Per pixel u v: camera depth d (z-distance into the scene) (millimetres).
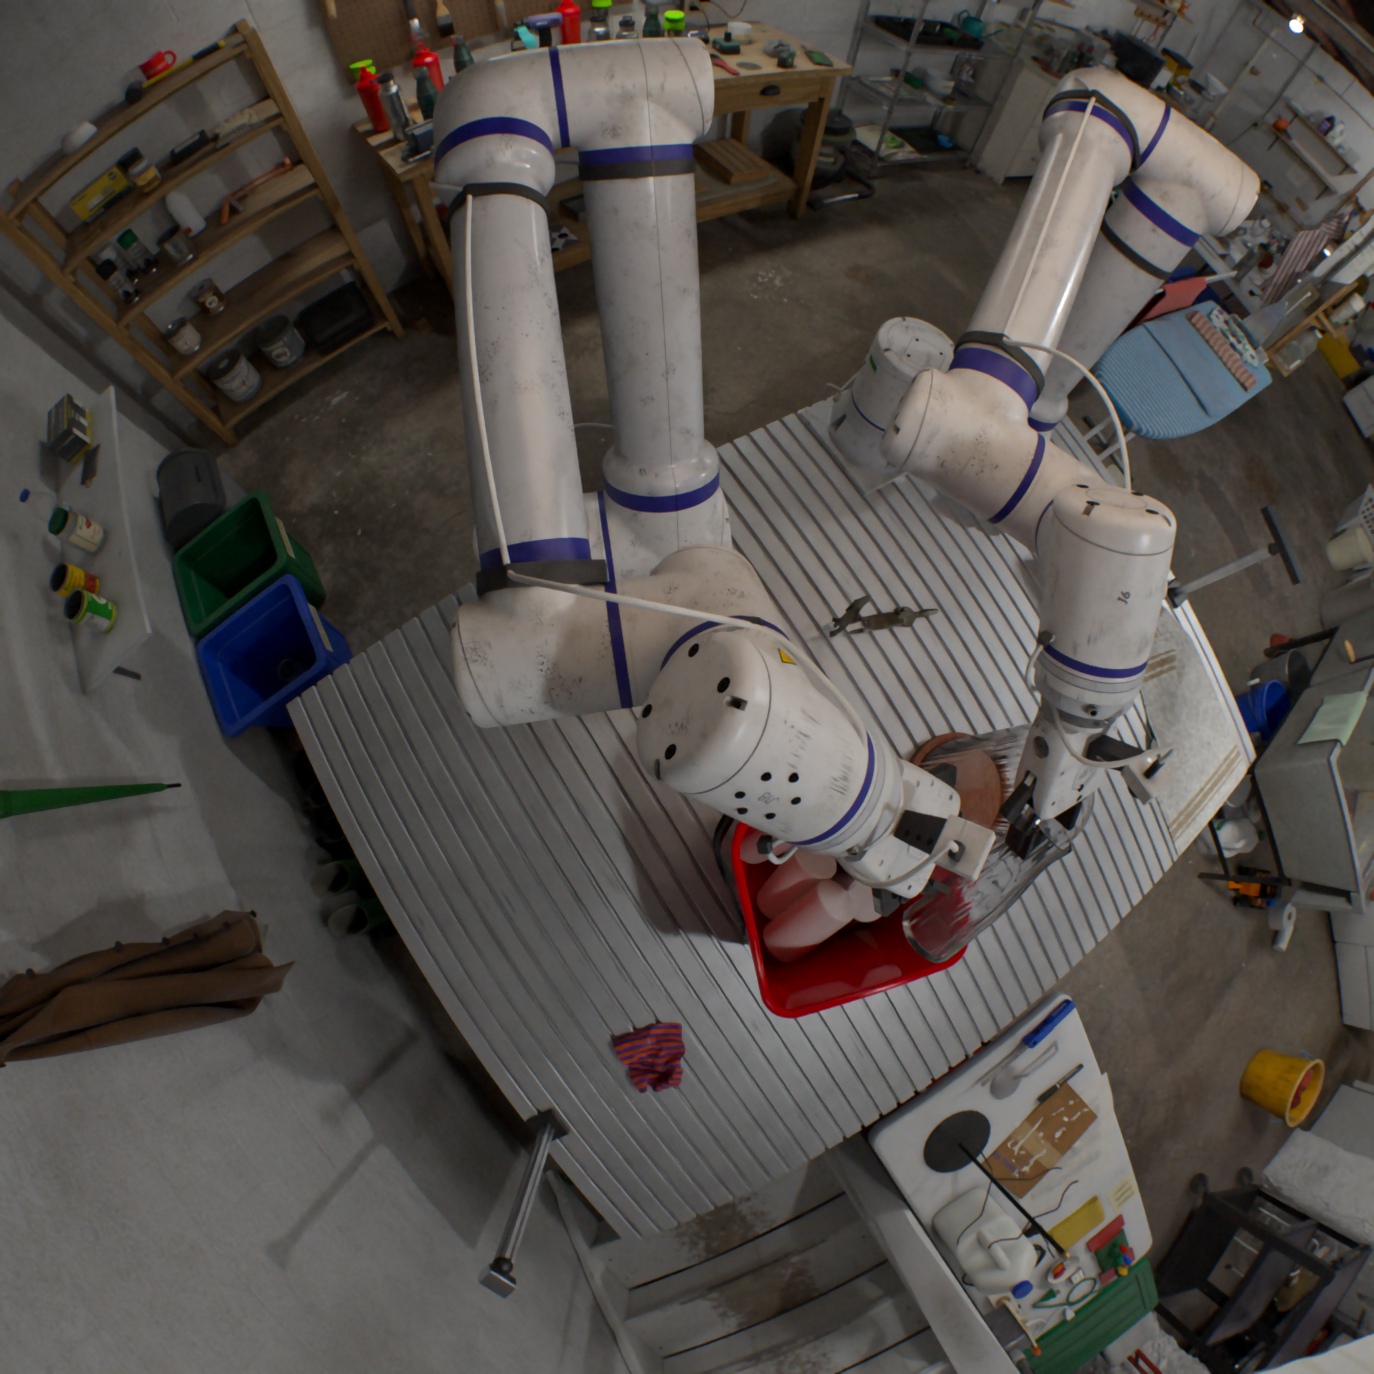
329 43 914
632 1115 963
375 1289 763
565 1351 1016
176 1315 392
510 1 1023
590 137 398
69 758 873
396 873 1026
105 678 1085
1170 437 1105
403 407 2059
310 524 1998
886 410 938
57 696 896
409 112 1238
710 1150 950
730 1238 1472
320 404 2075
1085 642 369
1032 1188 977
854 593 1085
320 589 1902
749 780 334
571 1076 975
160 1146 608
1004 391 408
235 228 1250
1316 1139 1346
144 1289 384
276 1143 853
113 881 857
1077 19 1257
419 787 1046
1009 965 999
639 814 1049
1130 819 1019
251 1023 1020
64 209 846
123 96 651
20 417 929
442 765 1051
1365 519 1912
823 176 2149
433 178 390
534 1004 994
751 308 2107
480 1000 995
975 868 362
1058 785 444
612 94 350
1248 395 1123
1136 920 1767
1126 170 325
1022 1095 1022
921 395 419
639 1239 921
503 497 410
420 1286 865
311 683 1607
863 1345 1057
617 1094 969
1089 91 279
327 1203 849
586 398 2047
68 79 459
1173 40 1200
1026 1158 989
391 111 1100
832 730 356
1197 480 2017
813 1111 958
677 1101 966
